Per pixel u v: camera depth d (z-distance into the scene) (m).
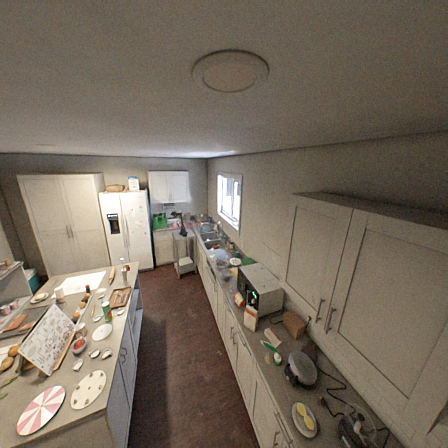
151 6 0.171
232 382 2.016
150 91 0.372
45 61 0.266
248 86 0.334
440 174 0.747
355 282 0.847
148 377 2.052
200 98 0.408
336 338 0.963
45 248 3.270
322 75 0.296
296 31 0.200
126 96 0.402
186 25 0.193
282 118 0.572
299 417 1.042
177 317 2.859
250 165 2.345
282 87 0.344
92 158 3.632
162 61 0.262
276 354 1.351
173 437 1.605
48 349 1.282
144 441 1.580
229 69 0.274
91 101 0.438
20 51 0.243
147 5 0.170
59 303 1.853
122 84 0.341
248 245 2.594
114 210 3.412
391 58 0.247
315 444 0.945
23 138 1.152
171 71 0.290
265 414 1.360
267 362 1.335
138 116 0.572
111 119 0.616
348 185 1.122
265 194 2.052
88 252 3.561
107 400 1.110
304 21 0.186
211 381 2.023
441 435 0.802
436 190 0.761
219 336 2.553
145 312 2.947
